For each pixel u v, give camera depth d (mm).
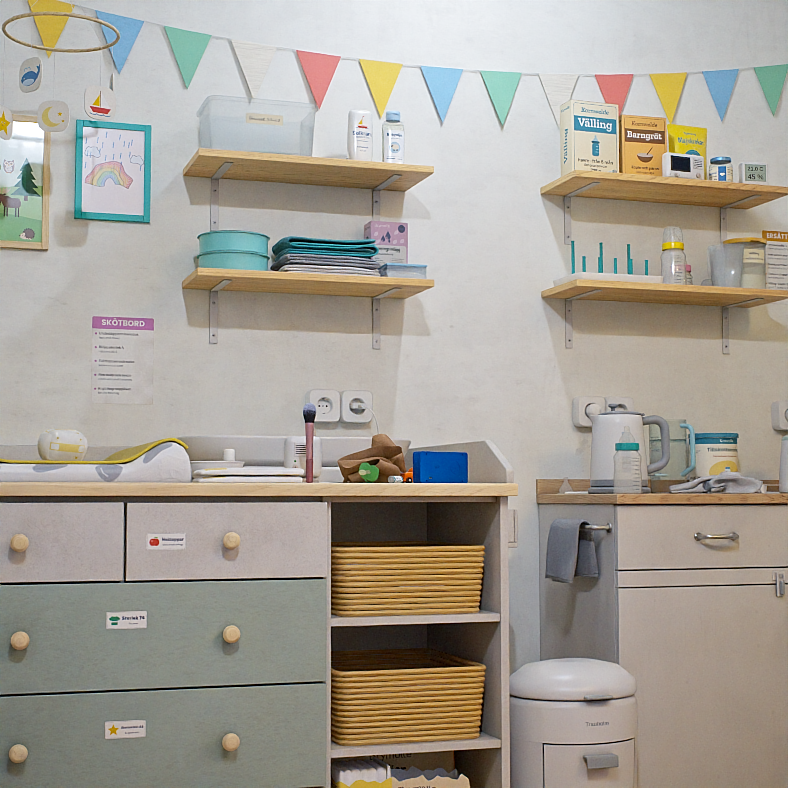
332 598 2844
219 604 2669
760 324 3911
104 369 3330
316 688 2717
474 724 2858
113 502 2622
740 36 3960
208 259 3267
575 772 2881
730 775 3279
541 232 3719
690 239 3860
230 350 3431
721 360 3863
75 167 3336
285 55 3530
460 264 3639
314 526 2739
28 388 3273
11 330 3270
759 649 3328
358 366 3532
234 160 3267
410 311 3586
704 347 3850
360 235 3559
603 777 2893
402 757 2964
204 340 3413
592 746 2888
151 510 2642
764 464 3883
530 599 3633
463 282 3638
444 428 3592
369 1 3613
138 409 3350
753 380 3891
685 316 3838
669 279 3830
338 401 3471
